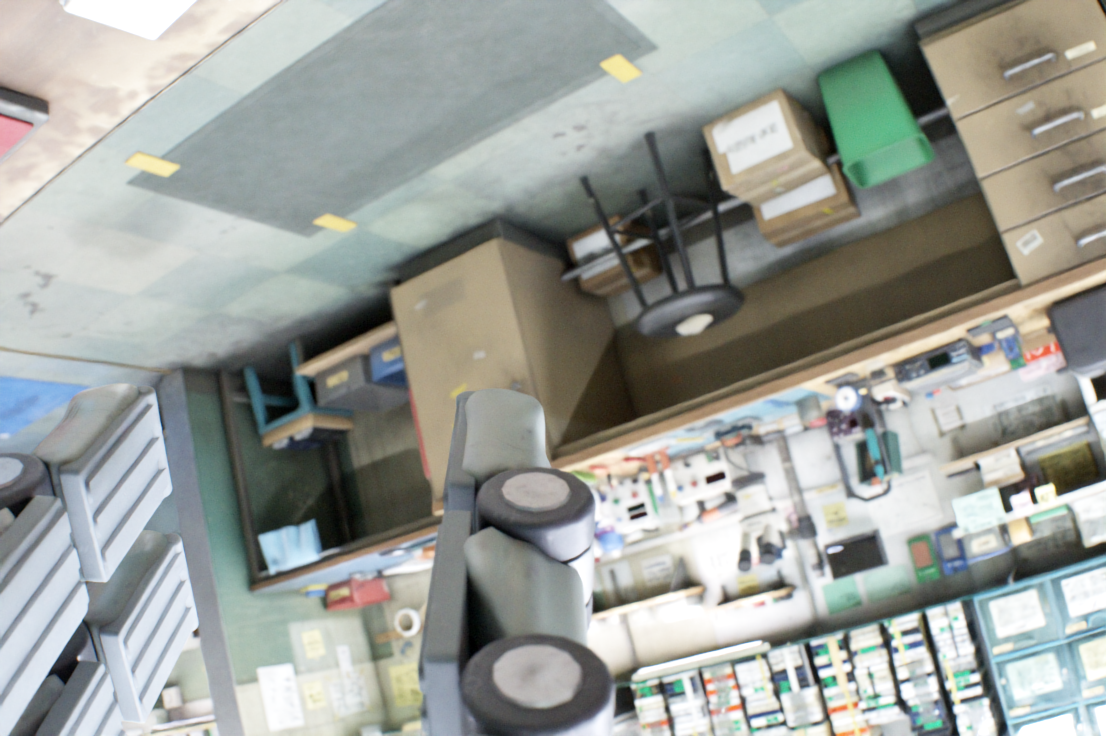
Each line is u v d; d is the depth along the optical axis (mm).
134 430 146
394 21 1871
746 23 2173
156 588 155
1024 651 2336
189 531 3265
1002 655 2367
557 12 1972
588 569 126
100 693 133
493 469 131
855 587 2822
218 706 3118
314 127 2165
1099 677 2219
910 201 2859
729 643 3001
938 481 2736
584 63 2186
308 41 1866
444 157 2449
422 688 101
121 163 2086
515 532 119
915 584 2736
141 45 389
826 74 2454
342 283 3050
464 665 107
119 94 416
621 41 2130
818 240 2996
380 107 2157
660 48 2200
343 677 3518
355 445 3842
